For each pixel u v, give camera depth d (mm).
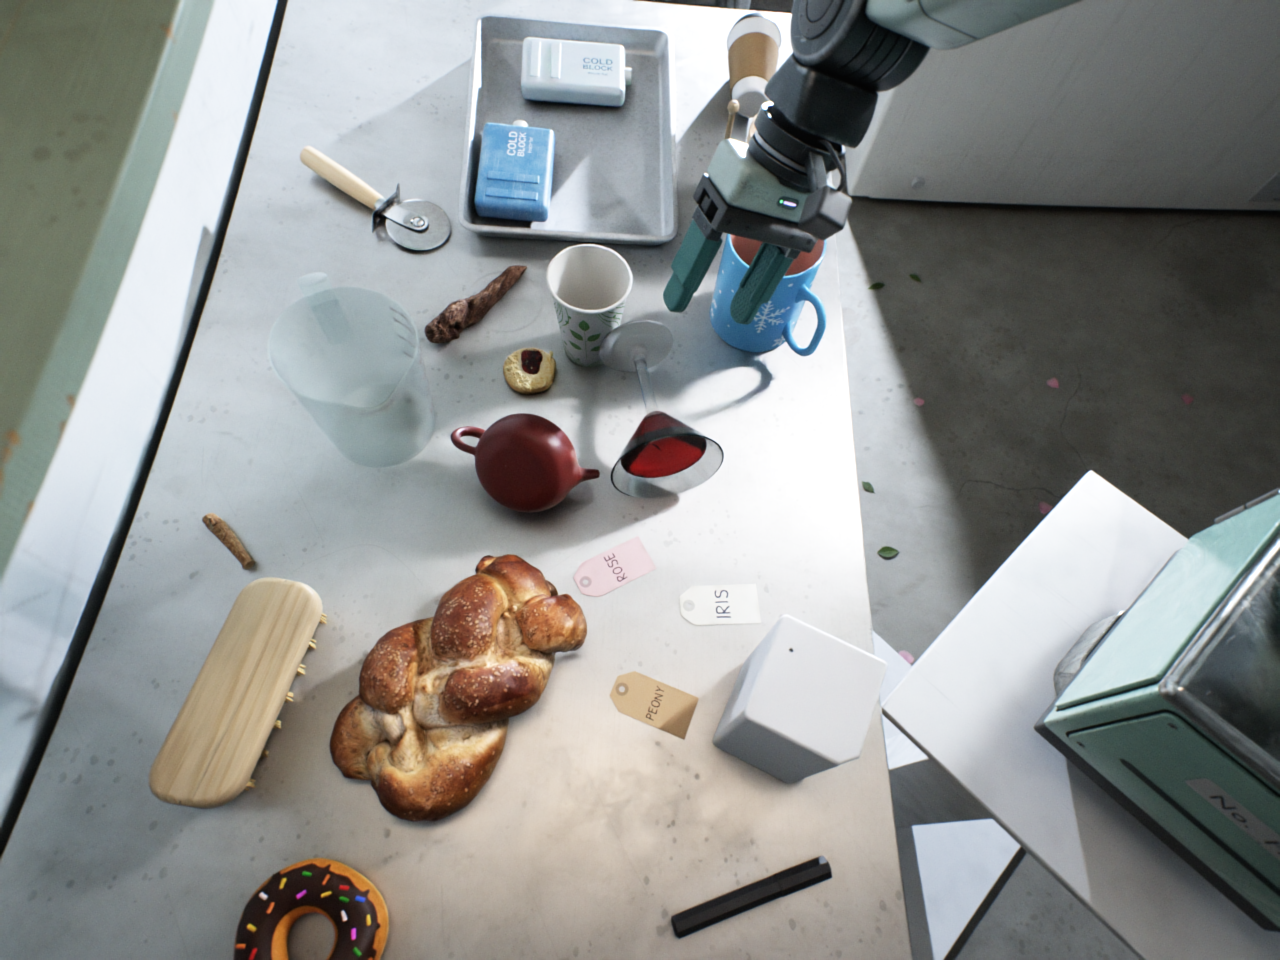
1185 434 1936
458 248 884
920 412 1913
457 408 799
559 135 965
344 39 1000
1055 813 731
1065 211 2216
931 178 2087
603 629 713
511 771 658
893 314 2033
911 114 1919
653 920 622
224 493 743
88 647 679
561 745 669
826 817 662
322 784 646
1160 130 1973
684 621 722
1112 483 1866
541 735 672
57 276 285
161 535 722
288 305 835
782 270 665
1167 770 598
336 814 638
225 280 841
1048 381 1975
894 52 533
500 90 987
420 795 597
